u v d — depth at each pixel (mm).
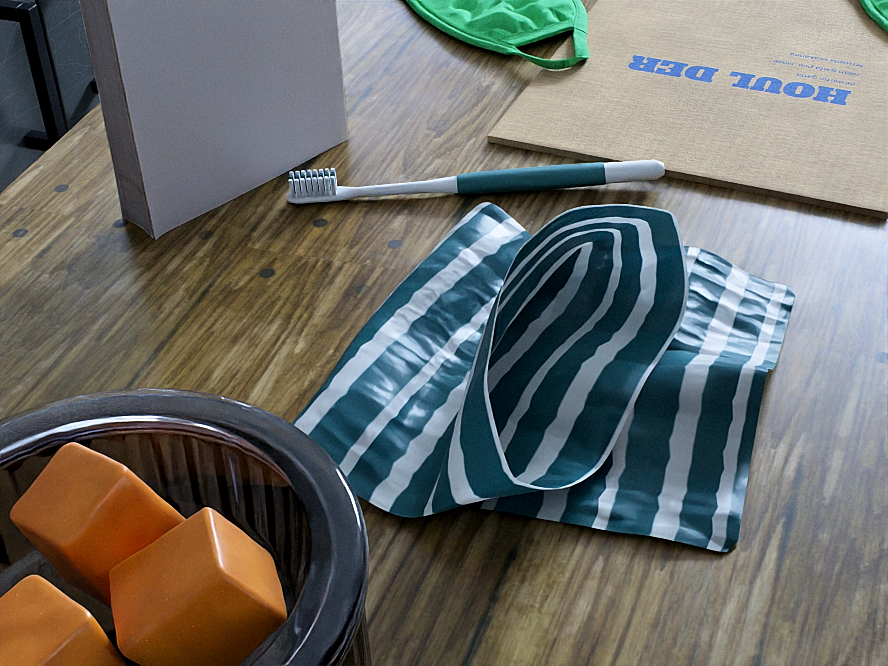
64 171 731
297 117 709
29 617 270
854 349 586
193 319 623
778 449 540
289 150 715
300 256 658
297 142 717
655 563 496
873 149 706
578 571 495
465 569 498
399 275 643
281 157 713
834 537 502
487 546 506
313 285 639
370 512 522
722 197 683
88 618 268
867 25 817
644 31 822
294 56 690
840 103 745
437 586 492
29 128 952
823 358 582
